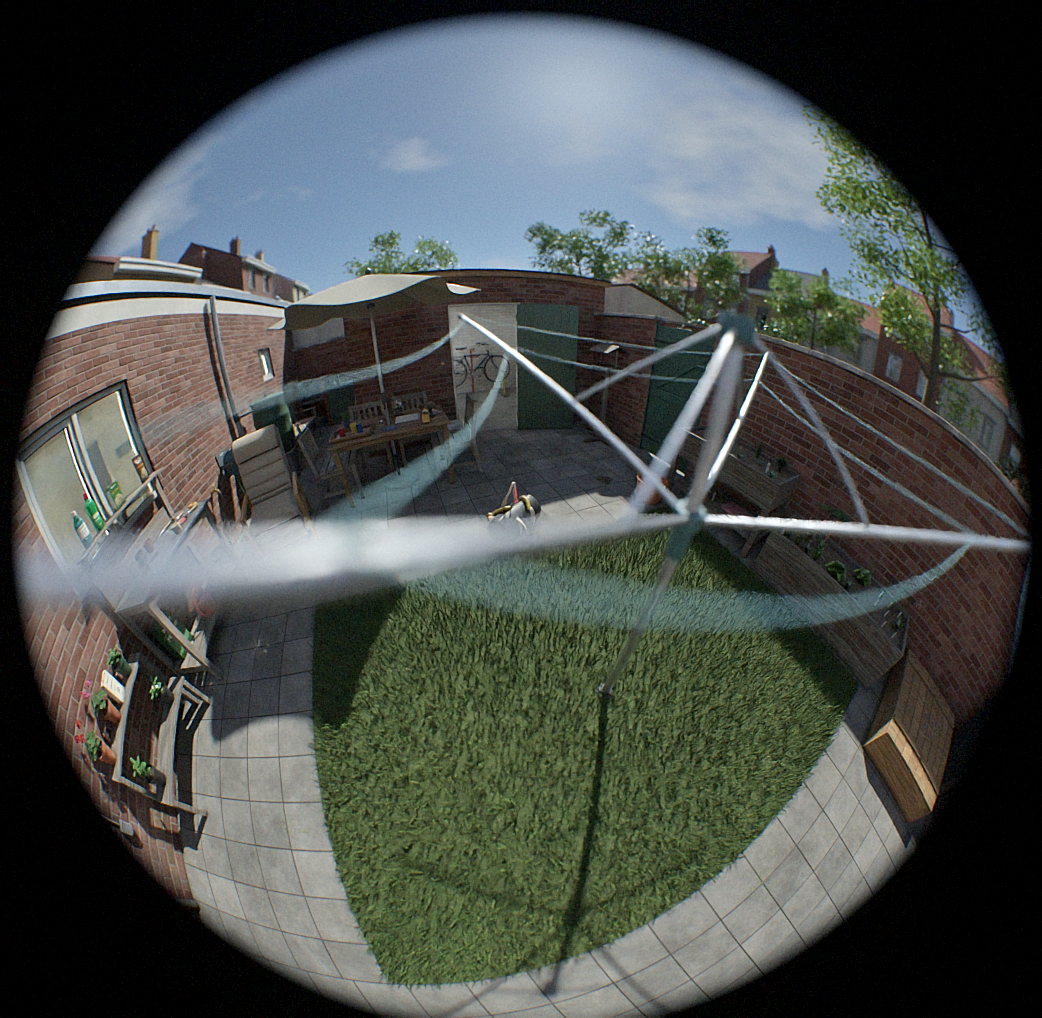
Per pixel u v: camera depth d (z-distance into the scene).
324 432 5.338
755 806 0.770
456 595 2.076
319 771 1.006
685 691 1.432
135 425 0.919
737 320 0.408
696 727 1.242
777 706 1.185
